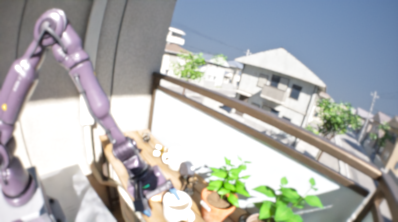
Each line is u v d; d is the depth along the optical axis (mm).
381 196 225
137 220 744
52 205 336
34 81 187
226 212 472
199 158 841
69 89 683
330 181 406
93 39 632
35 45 153
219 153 743
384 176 234
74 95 717
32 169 298
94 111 257
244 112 598
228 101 643
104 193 1094
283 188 355
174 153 836
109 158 731
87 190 511
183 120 899
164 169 774
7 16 222
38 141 612
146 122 1162
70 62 211
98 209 455
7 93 142
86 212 420
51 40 170
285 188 356
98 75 782
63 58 201
